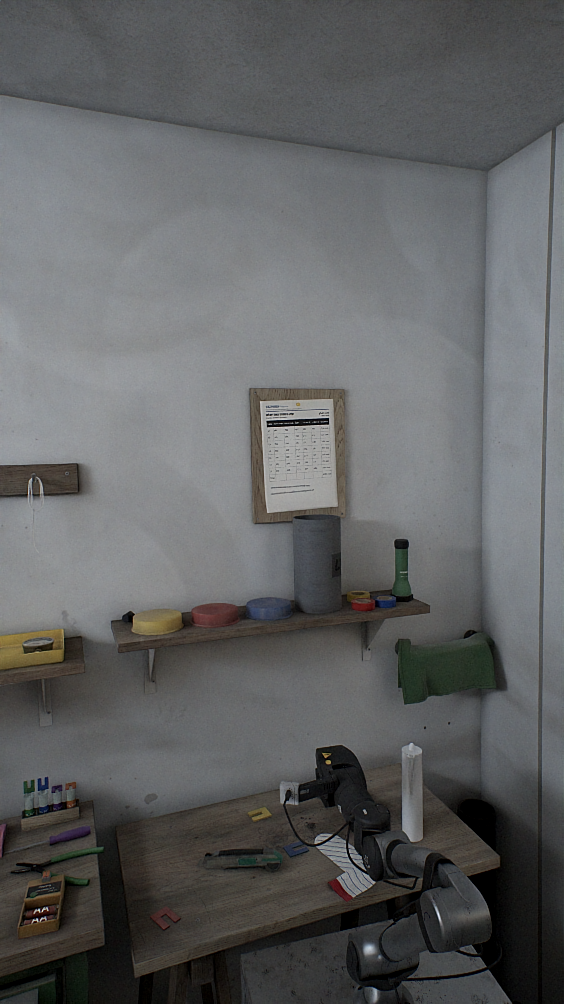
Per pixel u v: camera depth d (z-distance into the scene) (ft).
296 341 5.568
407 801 4.998
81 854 4.508
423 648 5.995
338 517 5.456
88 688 5.202
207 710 5.568
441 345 6.072
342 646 5.975
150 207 5.059
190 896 4.475
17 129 4.702
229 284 5.324
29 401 4.871
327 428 5.691
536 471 5.645
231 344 5.371
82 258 4.918
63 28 3.933
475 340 6.197
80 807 5.117
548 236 5.391
